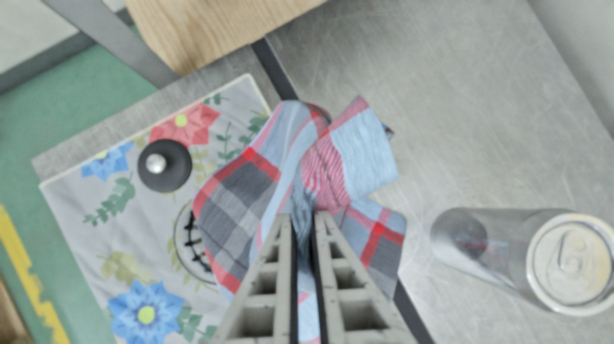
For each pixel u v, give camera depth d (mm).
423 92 393
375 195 386
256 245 214
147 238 386
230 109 394
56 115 1166
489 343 374
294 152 209
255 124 392
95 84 1171
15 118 1167
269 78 398
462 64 394
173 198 388
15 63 1090
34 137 1162
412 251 382
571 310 208
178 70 604
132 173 390
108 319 380
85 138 395
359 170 94
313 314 308
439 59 395
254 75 397
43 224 1143
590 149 386
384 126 224
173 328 379
